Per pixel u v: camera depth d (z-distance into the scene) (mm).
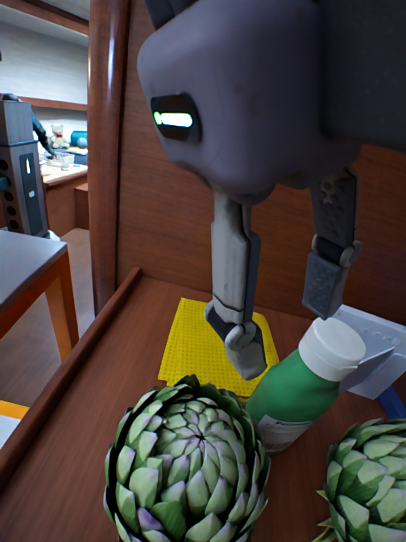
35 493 166
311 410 170
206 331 343
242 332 73
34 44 2033
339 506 141
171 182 349
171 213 374
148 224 390
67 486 176
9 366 1072
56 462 188
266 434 192
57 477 179
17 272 325
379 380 283
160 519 97
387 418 283
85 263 1898
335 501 149
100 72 277
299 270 387
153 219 384
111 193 360
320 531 178
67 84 2413
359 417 279
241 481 115
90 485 180
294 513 187
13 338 1202
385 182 298
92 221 391
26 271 331
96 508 168
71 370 247
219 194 53
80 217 2312
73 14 1756
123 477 113
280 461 224
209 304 83
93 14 245
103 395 248
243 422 153
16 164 1212
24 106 1183
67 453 196
